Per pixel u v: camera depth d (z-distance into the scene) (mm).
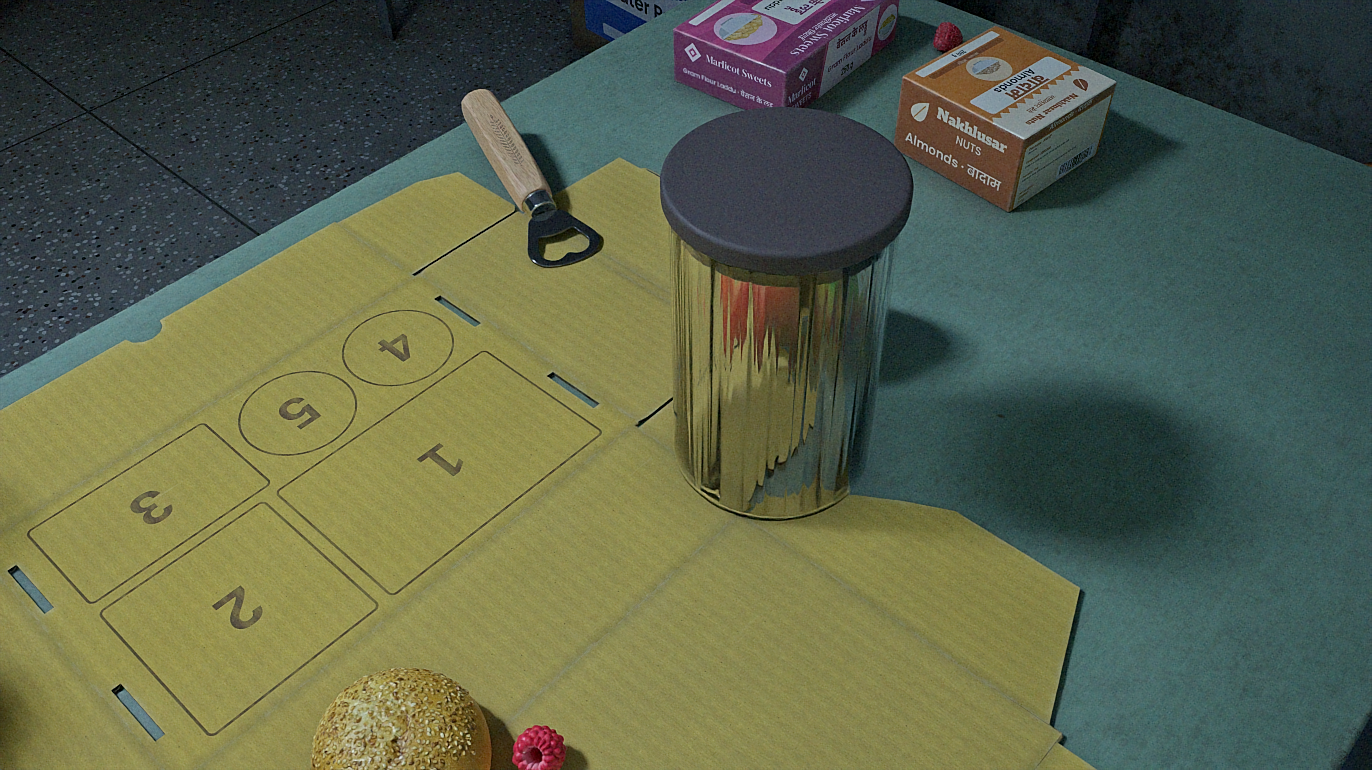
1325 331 694
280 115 2244
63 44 2435
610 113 861
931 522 598
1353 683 536
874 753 512
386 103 2267
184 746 519
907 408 656
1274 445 634
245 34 2453
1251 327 697
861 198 497
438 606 567
